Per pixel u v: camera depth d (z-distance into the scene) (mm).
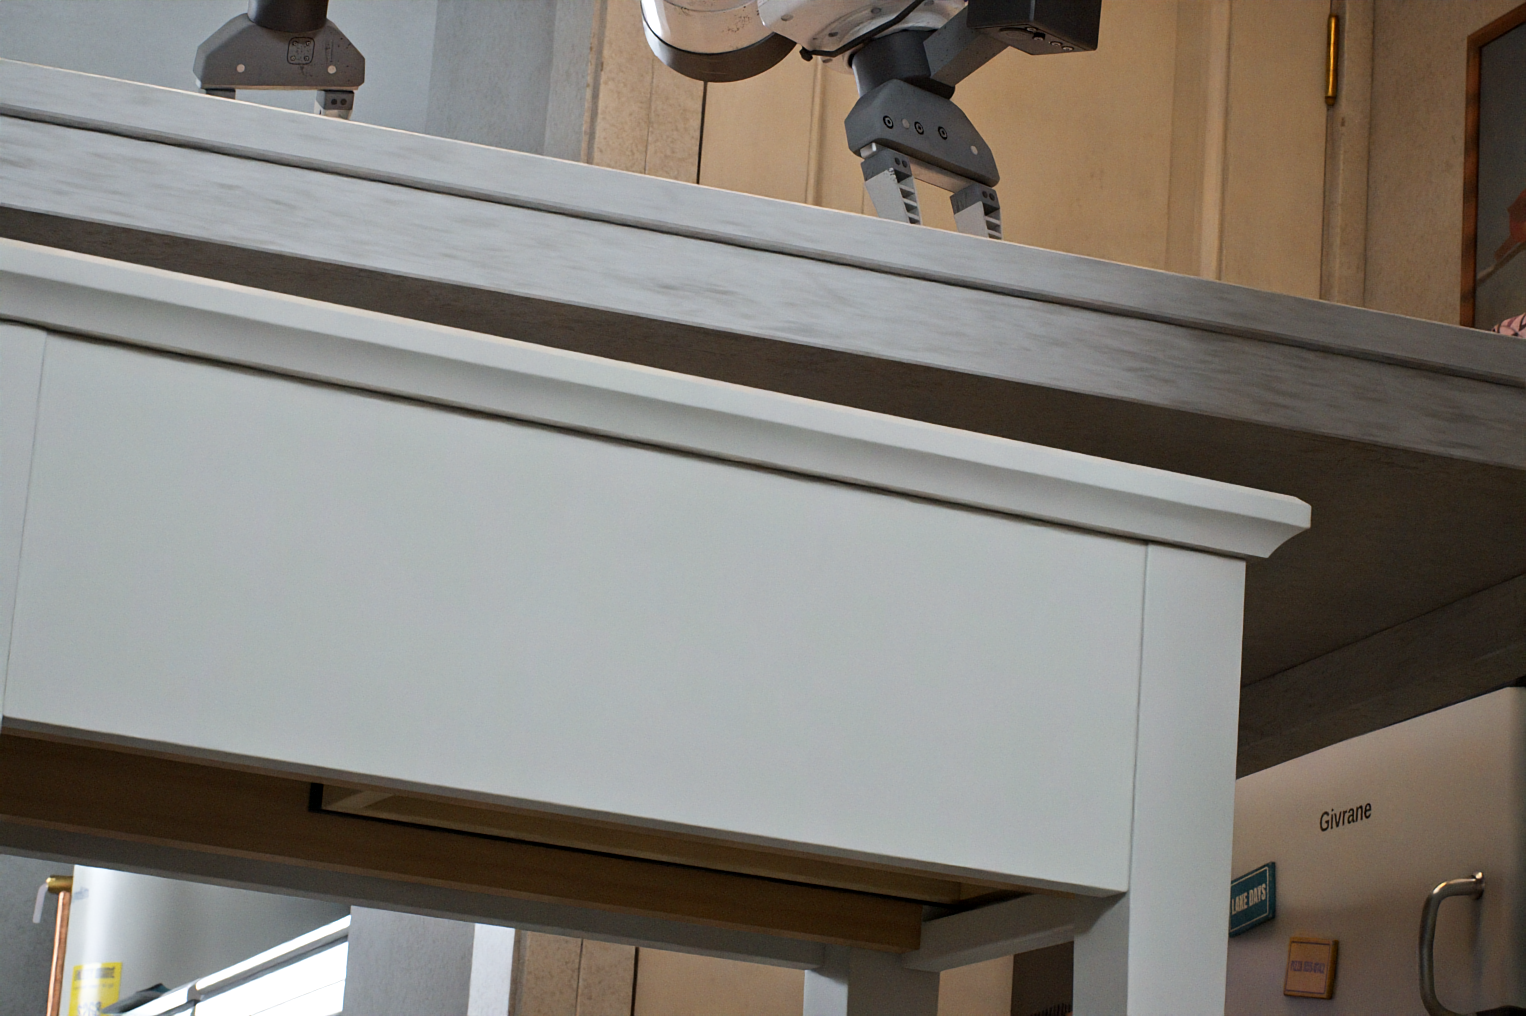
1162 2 4570
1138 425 2306
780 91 4374
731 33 2560
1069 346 2257
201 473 1563
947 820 1665
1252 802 3417
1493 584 2766
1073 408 2284
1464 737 3126
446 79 4937
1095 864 1689
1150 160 4524
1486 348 2332
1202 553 1736
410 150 2144
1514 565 2716
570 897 1836
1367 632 2914
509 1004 4068
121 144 2104
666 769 1619
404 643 1584
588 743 1607
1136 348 2270
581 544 1622
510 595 1606
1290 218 4569
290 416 1582
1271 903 3351
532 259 2165
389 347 1583
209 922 6966
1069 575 1710
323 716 1565
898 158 2428
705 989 4142
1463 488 2552
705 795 1623
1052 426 2487
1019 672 1692
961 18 2457
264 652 1560
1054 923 1795
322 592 1574
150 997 5718
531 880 1830
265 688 1557
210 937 6961
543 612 1610
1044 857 1680
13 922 7399
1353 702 2929
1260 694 3068
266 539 1569
